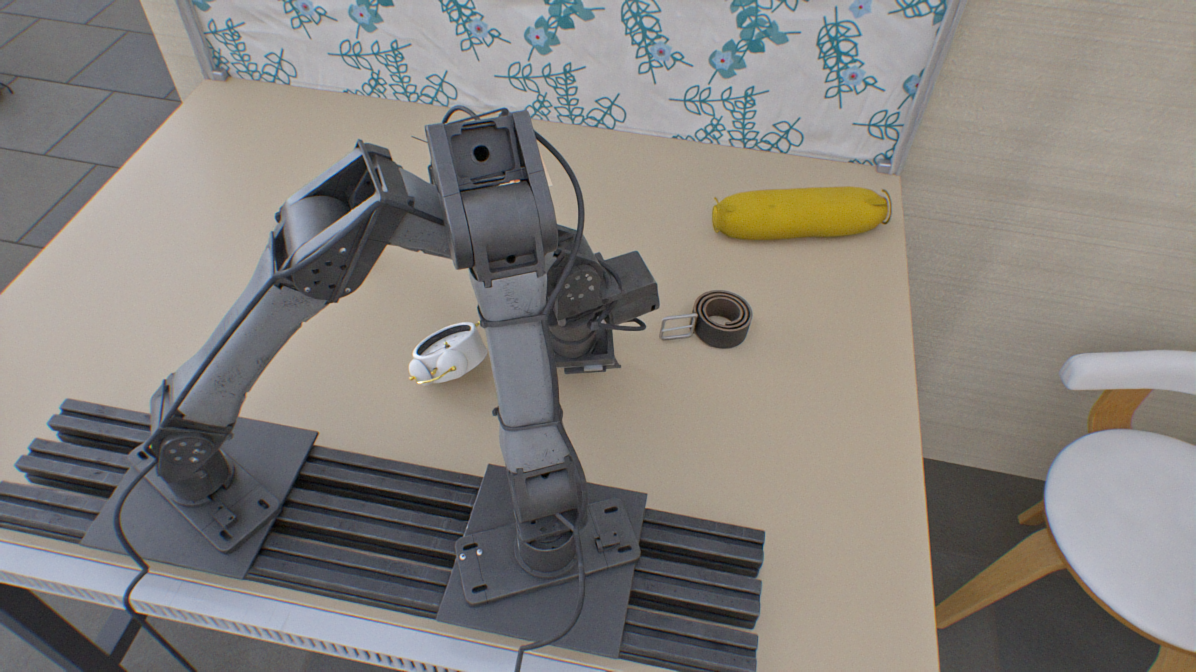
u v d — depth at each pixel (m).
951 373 1.782
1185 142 1.285
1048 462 1.933
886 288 1.202
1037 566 1.479
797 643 0.852
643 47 1.318
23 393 1.038
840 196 1.236
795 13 1.228
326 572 0.848
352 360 1.087
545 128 1.446
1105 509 1.399
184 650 1.667
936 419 1.906
